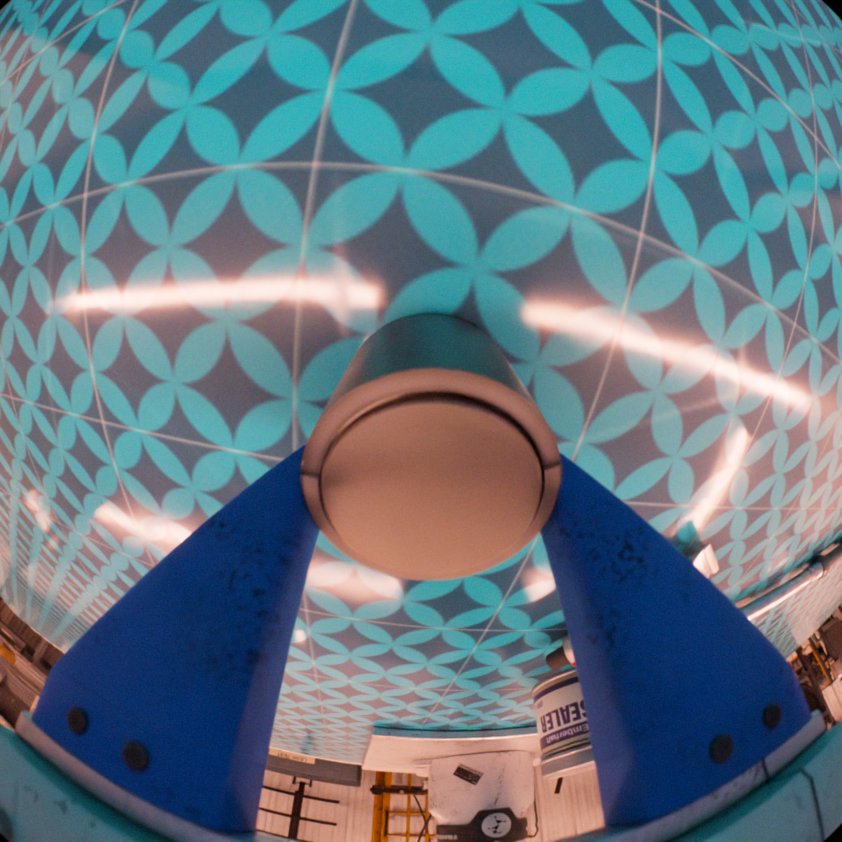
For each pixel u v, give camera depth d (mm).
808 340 94
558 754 156
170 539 151
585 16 51
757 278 86
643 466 124
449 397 60
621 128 71
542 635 181
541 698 206
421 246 92
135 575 174
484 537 72
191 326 102
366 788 1536
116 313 99
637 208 82
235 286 97
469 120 74
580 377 109
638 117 68
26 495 152
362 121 75
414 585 156
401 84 69
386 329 95
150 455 127
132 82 57
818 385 103
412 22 58
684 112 63
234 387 113
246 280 96
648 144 72
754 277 86
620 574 53
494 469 64
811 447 120
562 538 66
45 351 104
